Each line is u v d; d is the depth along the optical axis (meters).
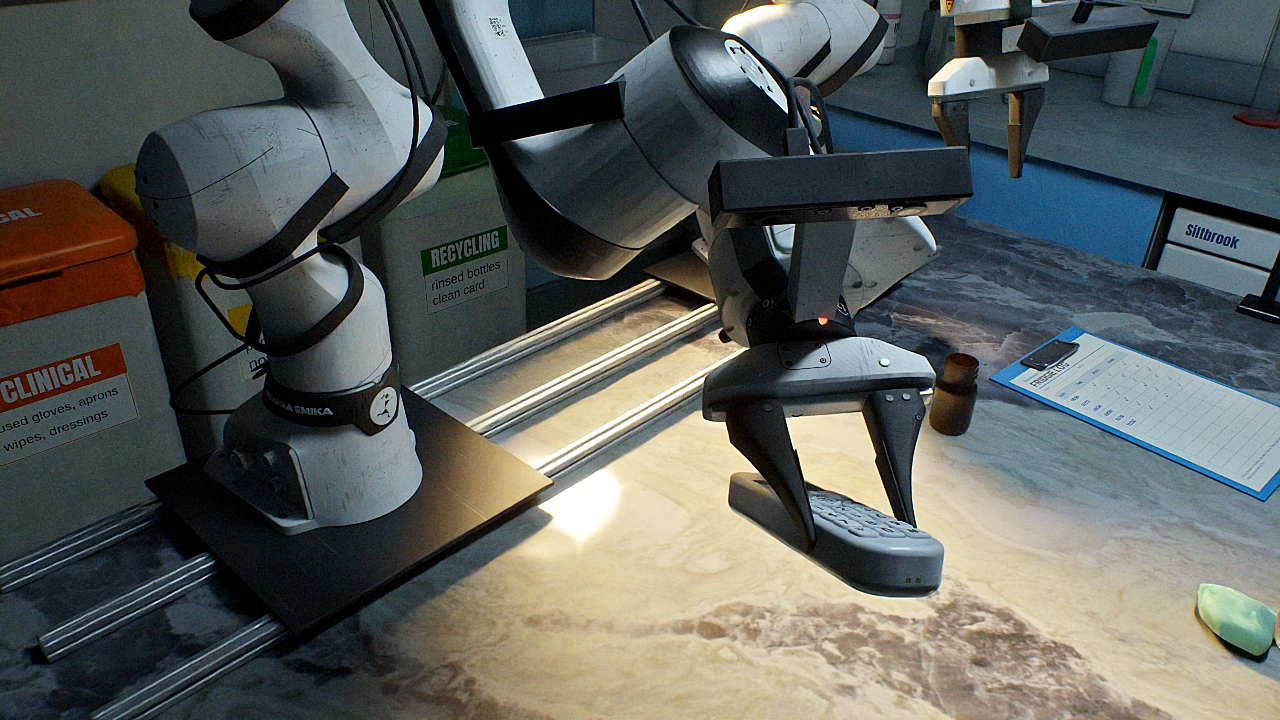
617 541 0.934
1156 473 1.058
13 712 0.741
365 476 0.897
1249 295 1.444
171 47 1.954
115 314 1.689
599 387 1.184
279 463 0.888
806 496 0.476
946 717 0.761
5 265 1.530
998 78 0.895
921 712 0.765
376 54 2.279
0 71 1.763
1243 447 1.100
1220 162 1.635
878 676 0.796
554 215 0.569
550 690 0.773
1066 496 1.017
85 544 0.888
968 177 0.454
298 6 0.705
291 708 0.751
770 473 0.490
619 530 0.949
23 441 1.661
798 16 1.207
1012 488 1.027
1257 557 0.940
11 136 1.815
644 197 0.556
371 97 0.765
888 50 2.202
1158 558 0.934
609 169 0.550
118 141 1.951
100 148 1.933
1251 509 1.006
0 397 1.607
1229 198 1.541
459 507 0.932
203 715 0.743
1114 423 1.137
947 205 0.463
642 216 0.567
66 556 0.882
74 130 1.887
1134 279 1.513
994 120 1.829
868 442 1.095
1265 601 0.886
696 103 0.523
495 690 0.772
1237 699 0.785
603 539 0.936
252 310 0.860
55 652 0.783
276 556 0.864
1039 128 1.789
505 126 0.579
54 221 1.636
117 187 1.830
